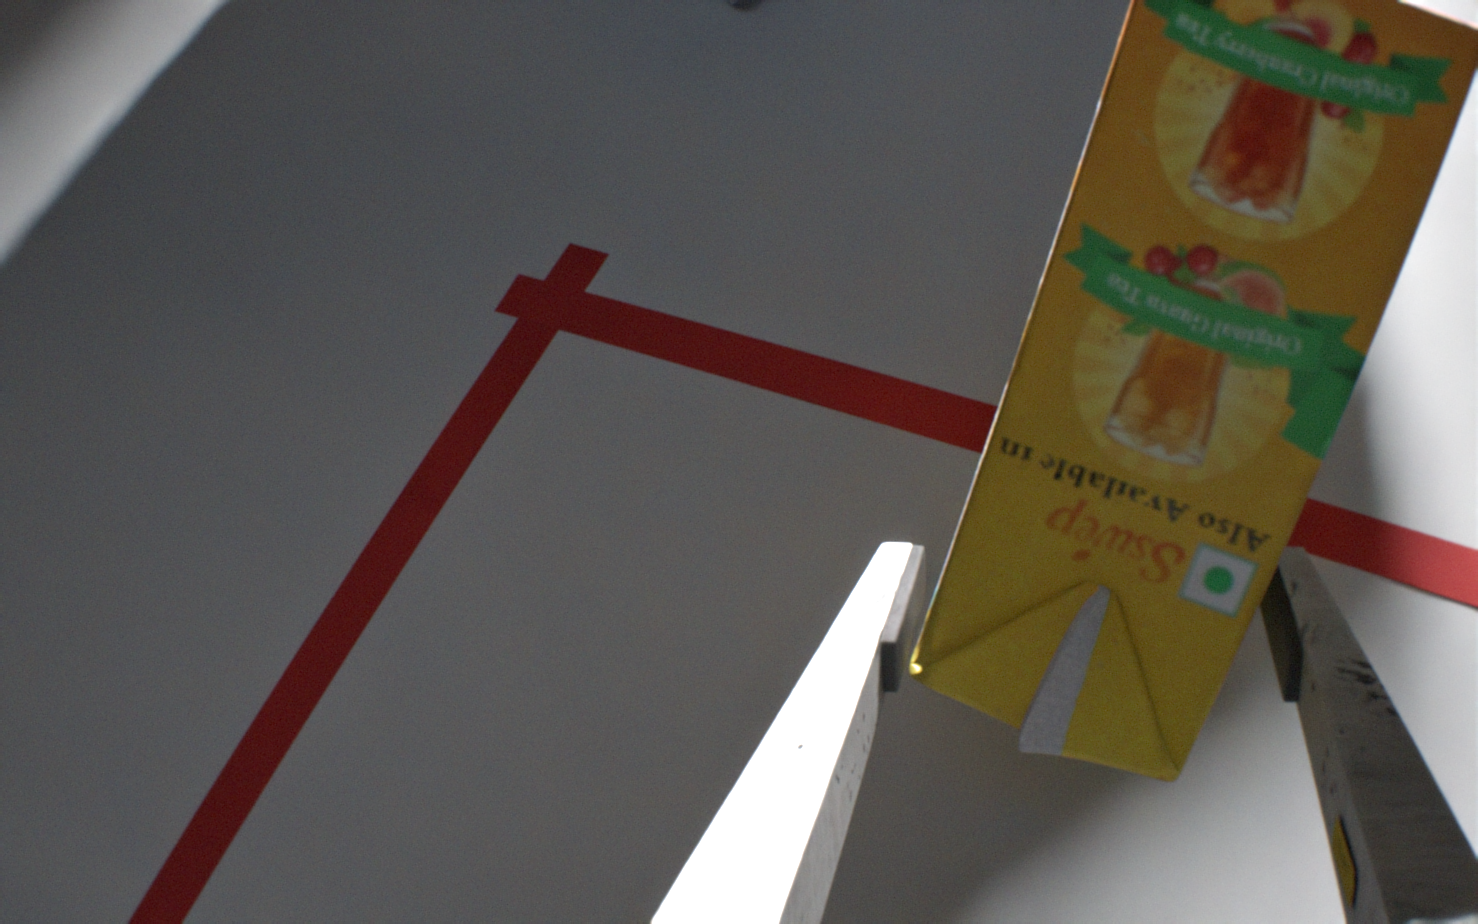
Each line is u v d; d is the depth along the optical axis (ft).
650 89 1.279
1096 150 0.493
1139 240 0.497
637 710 0.952
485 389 1.128
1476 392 0.942
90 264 1.330
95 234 1.353
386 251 1.240
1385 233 0.464
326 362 1.184
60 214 1.386
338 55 1.416
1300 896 0.795
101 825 0.990
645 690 0.959
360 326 1.198
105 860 0.974
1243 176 0.476
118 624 1.085
